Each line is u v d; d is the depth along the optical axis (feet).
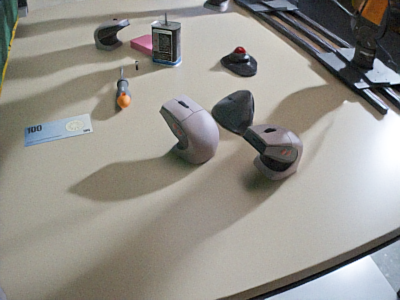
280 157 2.083
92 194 2.064
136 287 1.622
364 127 2.629
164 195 2.076
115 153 2.343
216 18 4.263
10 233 1.810
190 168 2.251
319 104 2.847
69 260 1.713
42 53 3.530
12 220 1.880
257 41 3.756
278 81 3.104
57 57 3.440
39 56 3.477
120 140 2.445
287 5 4.553
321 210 2.001
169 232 1.878
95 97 2.855
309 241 1.837
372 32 2.914
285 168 2.175
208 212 1.988
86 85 3.001
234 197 2.075
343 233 1.871
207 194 2.089
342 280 3.553
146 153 2.349
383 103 2.783
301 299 3.406
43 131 2.503
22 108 2.740
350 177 2.208
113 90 2.937
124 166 2.252
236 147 2.412
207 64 3.305
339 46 3.775
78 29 4.011
